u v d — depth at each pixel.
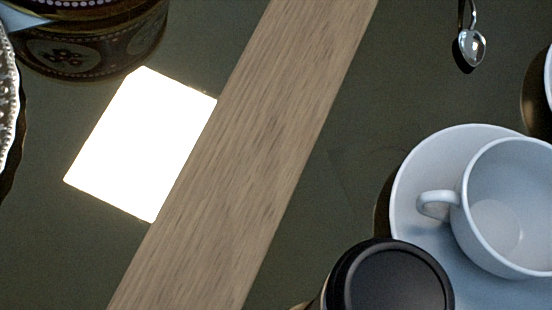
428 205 0.476
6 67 0.454
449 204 0.451
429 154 0.484
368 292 0.346
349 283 0.344
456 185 0.443
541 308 0.457
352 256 0.353
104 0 0.478
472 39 0.545
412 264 0.355
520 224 0.478
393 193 0.464
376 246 0.354
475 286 0.460
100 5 0.480
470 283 0.460
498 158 0.462
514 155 0.460
